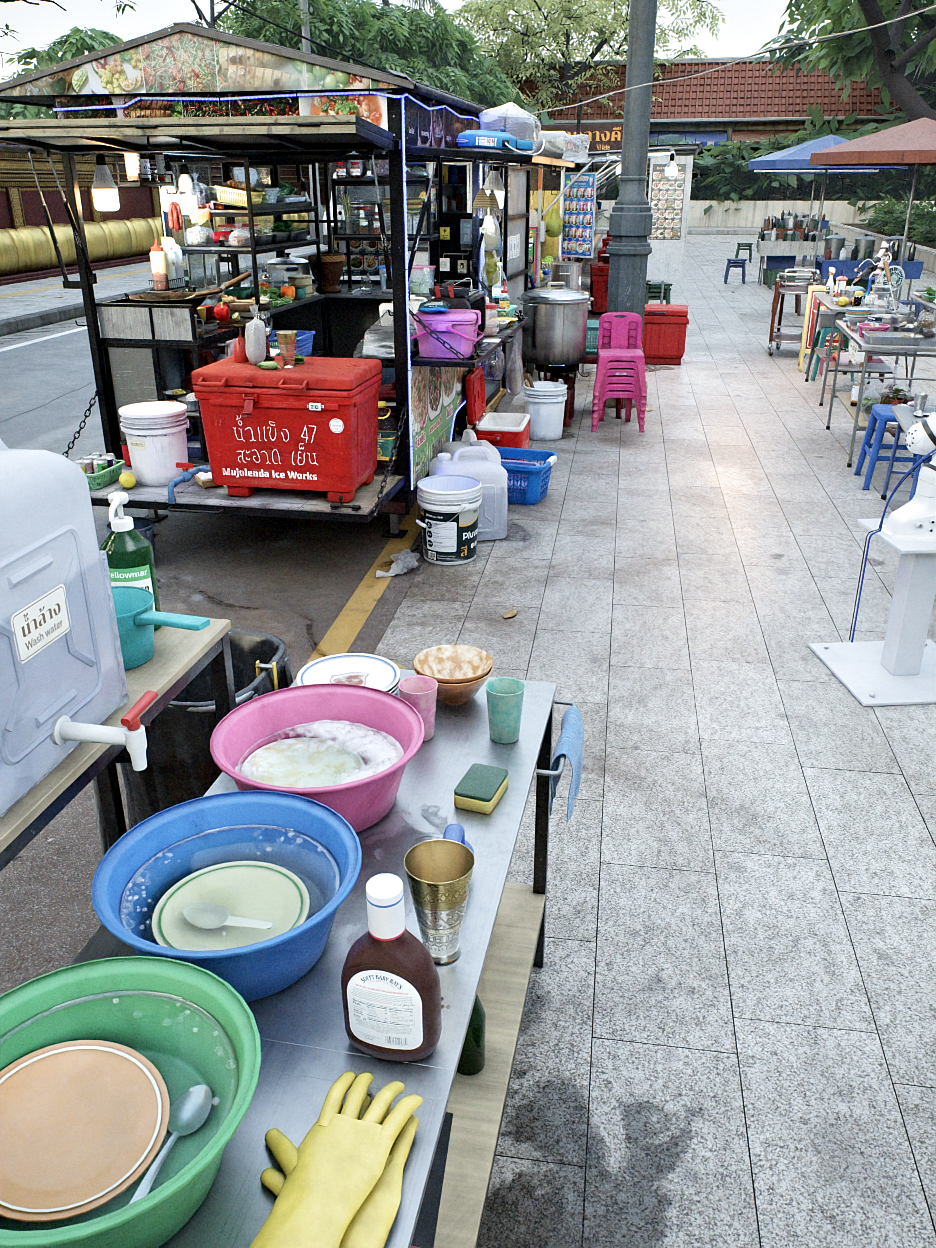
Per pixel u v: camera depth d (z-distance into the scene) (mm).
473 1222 1516
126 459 4966
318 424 4247
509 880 2589
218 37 4180
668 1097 1974
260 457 4368
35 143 4289
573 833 2776
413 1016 1119
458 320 4583
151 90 4328
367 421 4468
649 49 7123
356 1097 1066
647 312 9657
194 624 1455
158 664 1550
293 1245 922
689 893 2540
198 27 4180
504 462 5752
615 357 7062
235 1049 1050
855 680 3597
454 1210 1534
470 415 5883
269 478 4403
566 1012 2177
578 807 2891
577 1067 2041
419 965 1103
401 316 4528
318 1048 1177
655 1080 2011
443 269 6880
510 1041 1836
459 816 1608
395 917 1078
